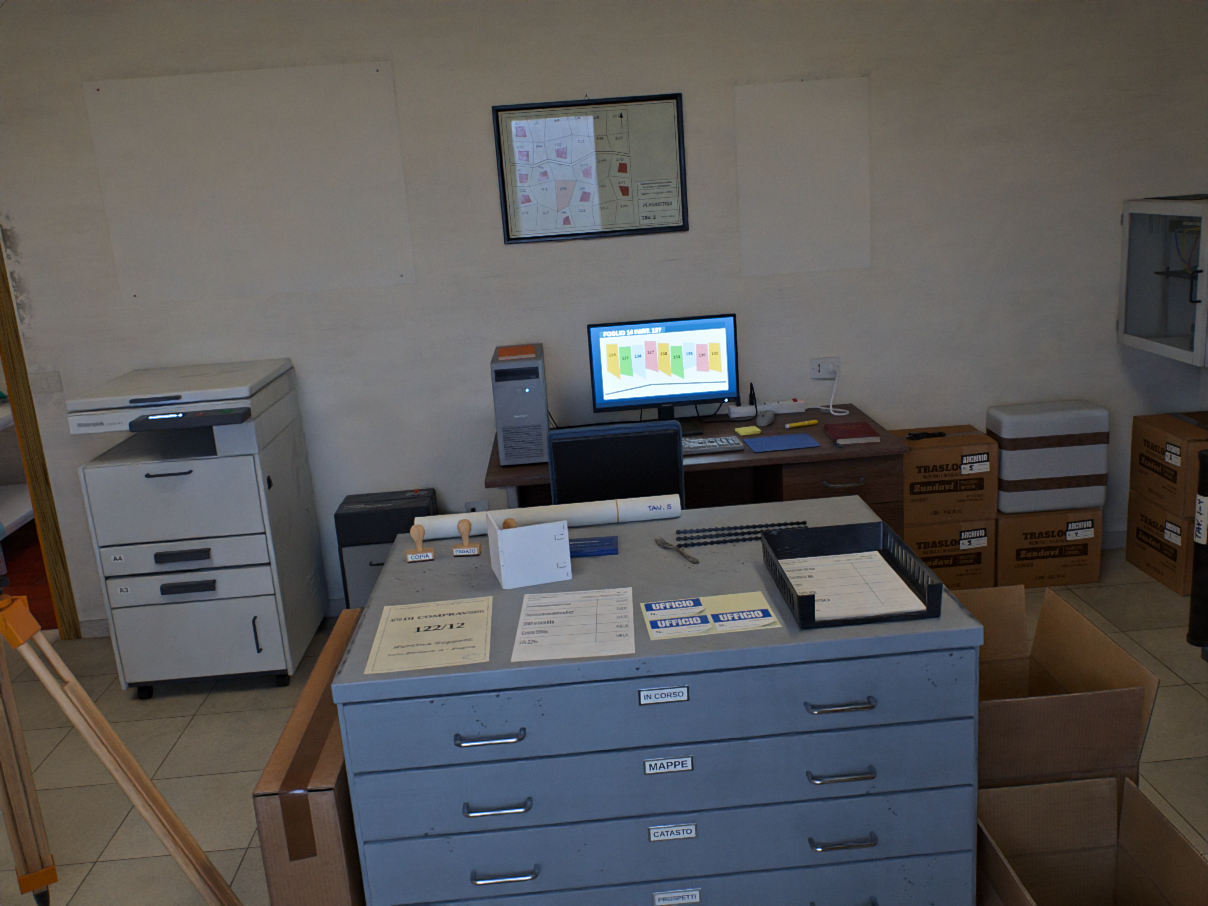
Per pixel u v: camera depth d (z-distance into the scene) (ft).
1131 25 13.086
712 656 5.881
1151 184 13.567
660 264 13.463
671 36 12.819
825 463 11.635
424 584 7.172
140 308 13.235
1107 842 7.022
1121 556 14.422
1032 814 6.962
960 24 12.971
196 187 12.929
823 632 6.003
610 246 13.375
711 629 6.139
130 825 9.795
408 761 5.931
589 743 5.967
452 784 5.980
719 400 12.883
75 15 12.397
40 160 12.756
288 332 13.407
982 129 13.285
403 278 13.327
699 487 13.406
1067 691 8.205
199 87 12.660
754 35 12.869
